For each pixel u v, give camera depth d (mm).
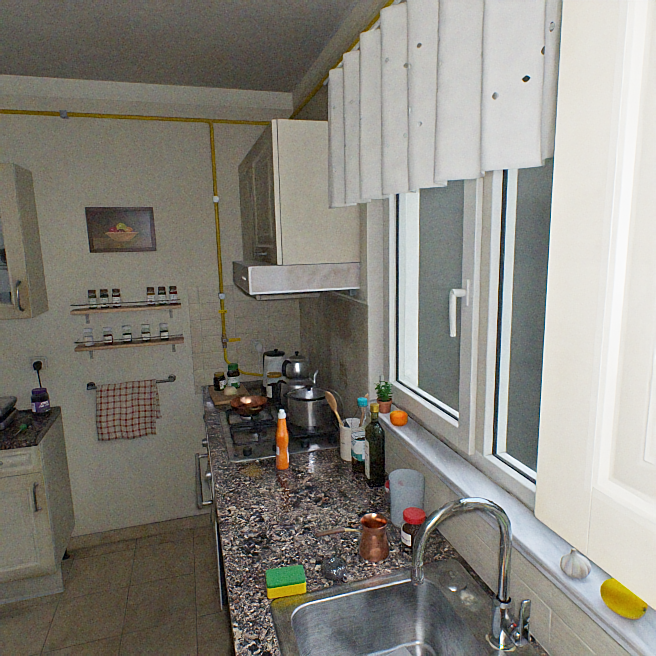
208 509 3043
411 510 1360
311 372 2817
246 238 2639
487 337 1246
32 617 2327
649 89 359
